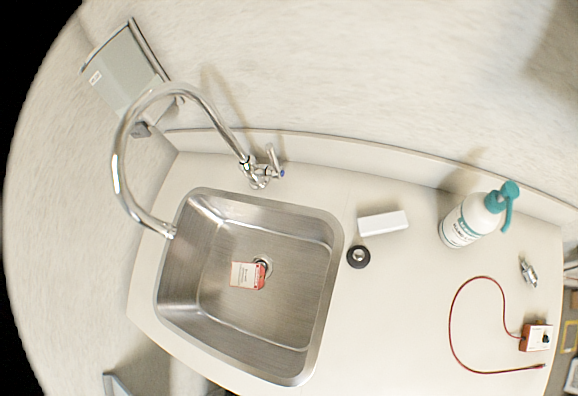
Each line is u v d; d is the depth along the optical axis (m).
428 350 0.325
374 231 0.366
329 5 0.142
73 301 0.158
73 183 0.164
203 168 0.452
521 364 0.298
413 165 0.371
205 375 0.299
